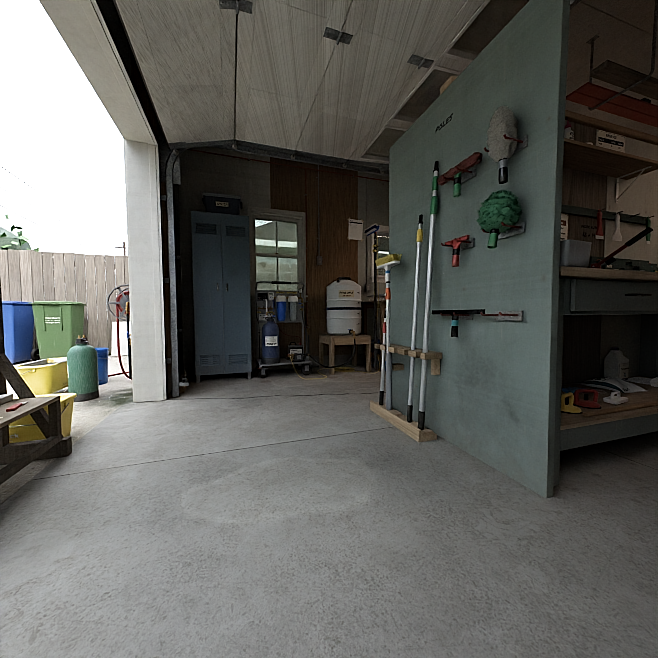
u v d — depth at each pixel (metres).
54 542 0.942
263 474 1.323
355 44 1.669
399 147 2.063
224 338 3.162
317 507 1.095
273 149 2.705
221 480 1.278
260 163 3.690
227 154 3.566
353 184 4.093
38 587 0.789
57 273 5.022
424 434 1.652
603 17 2.047
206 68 1.773
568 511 1.073
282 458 1.468
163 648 0.641
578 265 1.148
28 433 1.567
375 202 4.212
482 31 2.129
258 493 1.183
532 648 0.638
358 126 2.386
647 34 2.178
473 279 1.458
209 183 3.516
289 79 1.911
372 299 4.260
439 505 1.104
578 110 2.964
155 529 0.991
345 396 2.569
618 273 1.223
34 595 0.767
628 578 0.806
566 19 1.071
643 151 2.149
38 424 1.471
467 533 0.965
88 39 1.495
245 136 2.516
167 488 1.223
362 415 2.085
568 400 1.425
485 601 0.740
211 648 0.640
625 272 1.237
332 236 4.028
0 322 1.427
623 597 0.753
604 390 1.791
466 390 1.515
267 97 2.065
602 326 2.092
